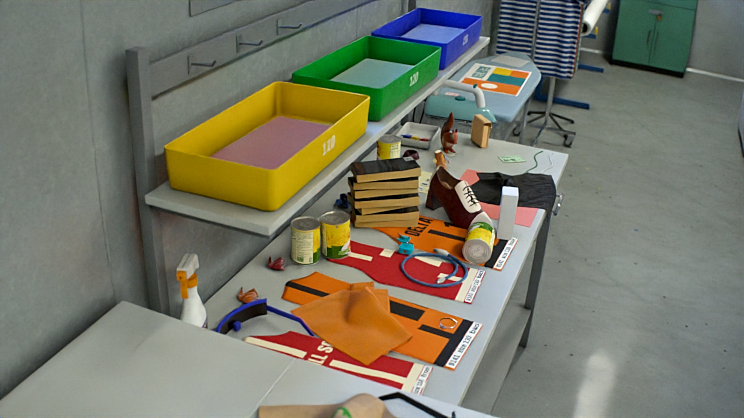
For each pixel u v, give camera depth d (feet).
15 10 3.327
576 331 10.147
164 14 4.468
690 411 8.637
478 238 6.160
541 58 12.895
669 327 10.266
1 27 3.271
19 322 3.836
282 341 5.206
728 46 22.555
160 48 4.518
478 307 5.695
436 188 6.976
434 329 5.409
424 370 4.987
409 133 8.902
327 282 5.918
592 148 16.413
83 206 4.170
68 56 3.766
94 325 4.344
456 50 7.302
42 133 3.720
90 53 3.925
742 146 17.230
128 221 4.617
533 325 10.254
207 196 4.410
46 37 3.576
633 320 10.413
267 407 3.786
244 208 4.317
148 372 3.993
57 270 4.063
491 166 8.149
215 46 4.852
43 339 4.053
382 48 6.994
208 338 4.304
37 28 3.499
